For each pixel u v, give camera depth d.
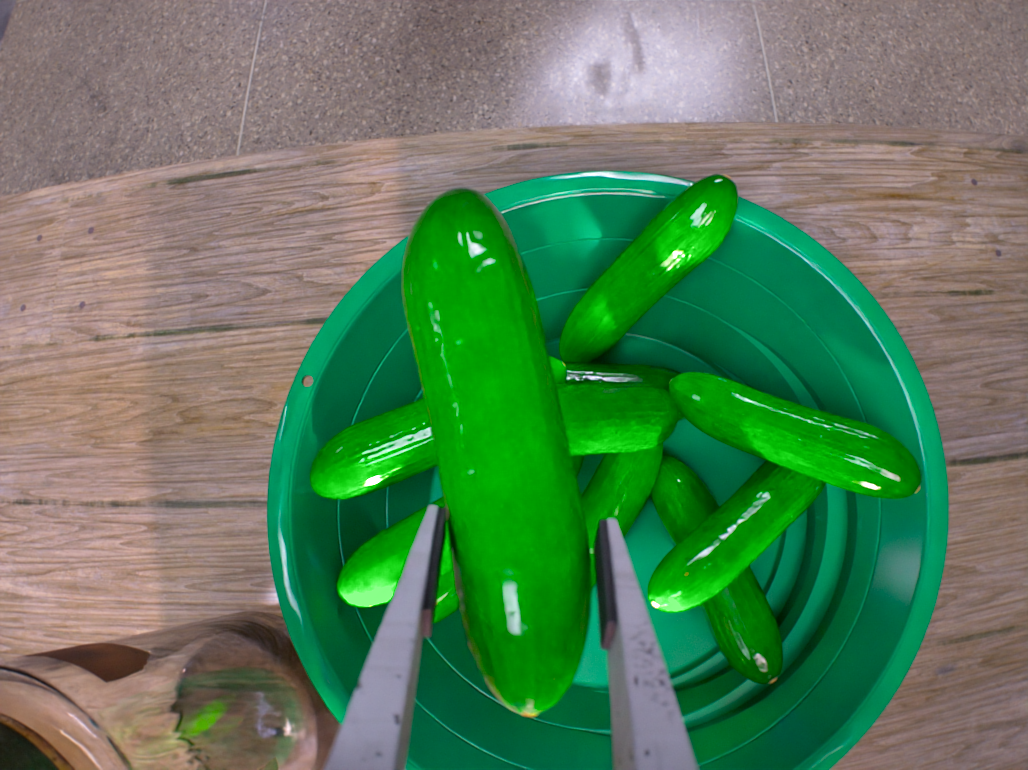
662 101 1.359
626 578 0.154
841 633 0.366
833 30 1.387
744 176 0.475
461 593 0.164
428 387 0.182
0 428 0.460
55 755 0.178
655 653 0.135
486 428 0.169
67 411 0.460
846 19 1.394
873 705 0.334
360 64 1.406
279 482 0.372
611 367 0.419
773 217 0.392
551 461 0.169
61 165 1.399
